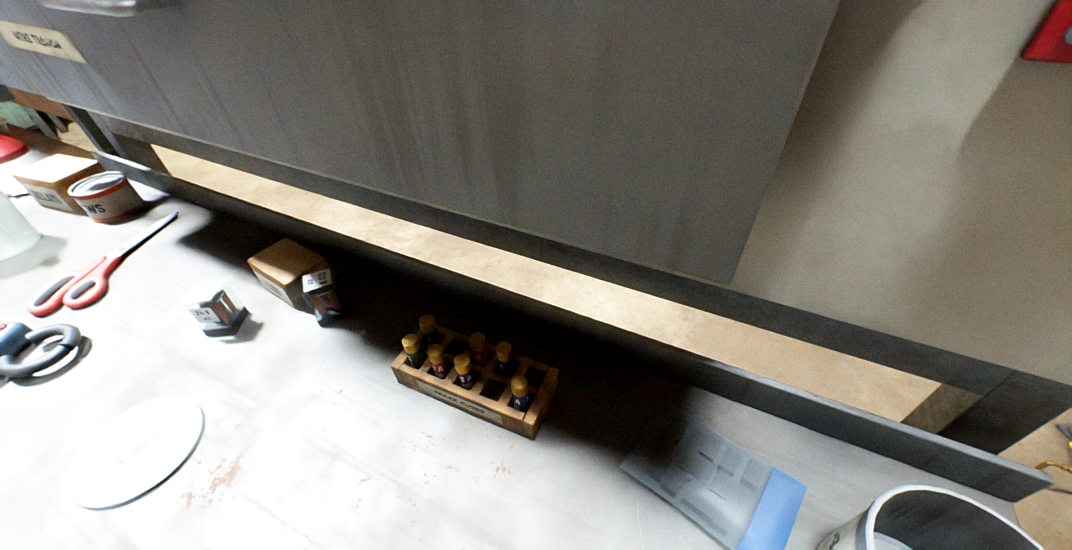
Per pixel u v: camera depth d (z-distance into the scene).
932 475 0.340
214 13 0.251
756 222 0.290
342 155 0.280
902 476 0.340
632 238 0.214
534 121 0.198
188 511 0.338
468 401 0.376
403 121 0.236
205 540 0.322
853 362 1.417
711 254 0.199
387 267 0.531
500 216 0.247
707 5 0.141
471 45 0.189
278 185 2.421
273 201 2.295
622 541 0.313
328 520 0.330
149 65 0.318
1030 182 0.213
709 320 1.573
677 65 0.156
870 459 0.351
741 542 0.296
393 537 0.320
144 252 0.593
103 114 0.662
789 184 0.265
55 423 0.400
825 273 0.290
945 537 0.274
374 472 0.356
